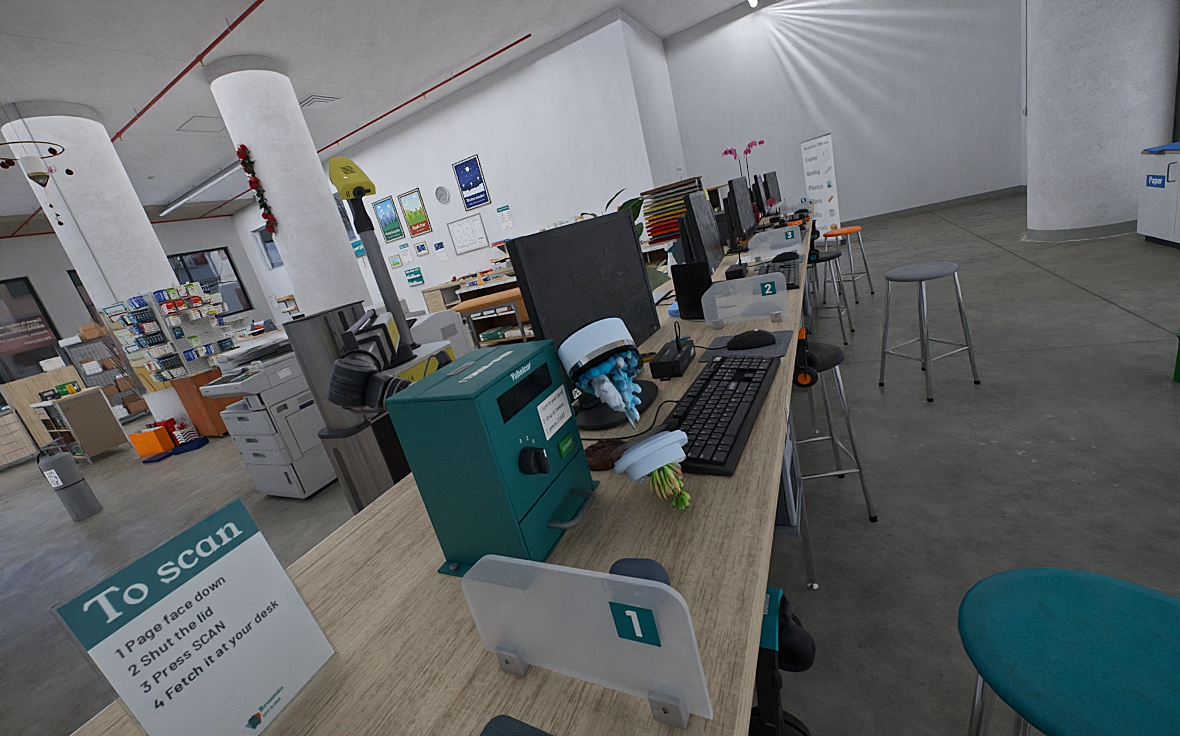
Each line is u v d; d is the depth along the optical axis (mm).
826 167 6884
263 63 5594
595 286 915
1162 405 1939
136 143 7049
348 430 1506
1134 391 2071
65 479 4103
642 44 7789
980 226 5864
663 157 8218
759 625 466
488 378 549
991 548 1516
